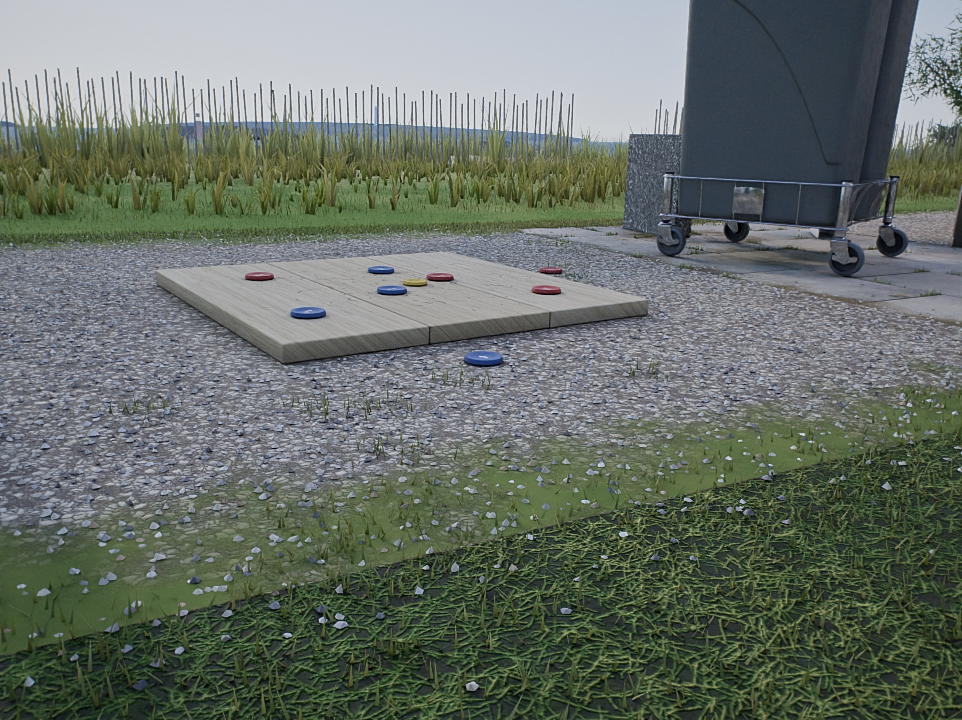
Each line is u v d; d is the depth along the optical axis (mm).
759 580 597
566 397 1007
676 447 851
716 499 731
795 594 580
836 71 1932
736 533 668
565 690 473
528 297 1481
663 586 586
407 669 487
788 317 1514
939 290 1845
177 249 2169
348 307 1354
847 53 1912
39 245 2164
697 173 2194
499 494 727
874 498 743
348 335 1167
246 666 487
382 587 575
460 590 573
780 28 1983
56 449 806
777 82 2019
